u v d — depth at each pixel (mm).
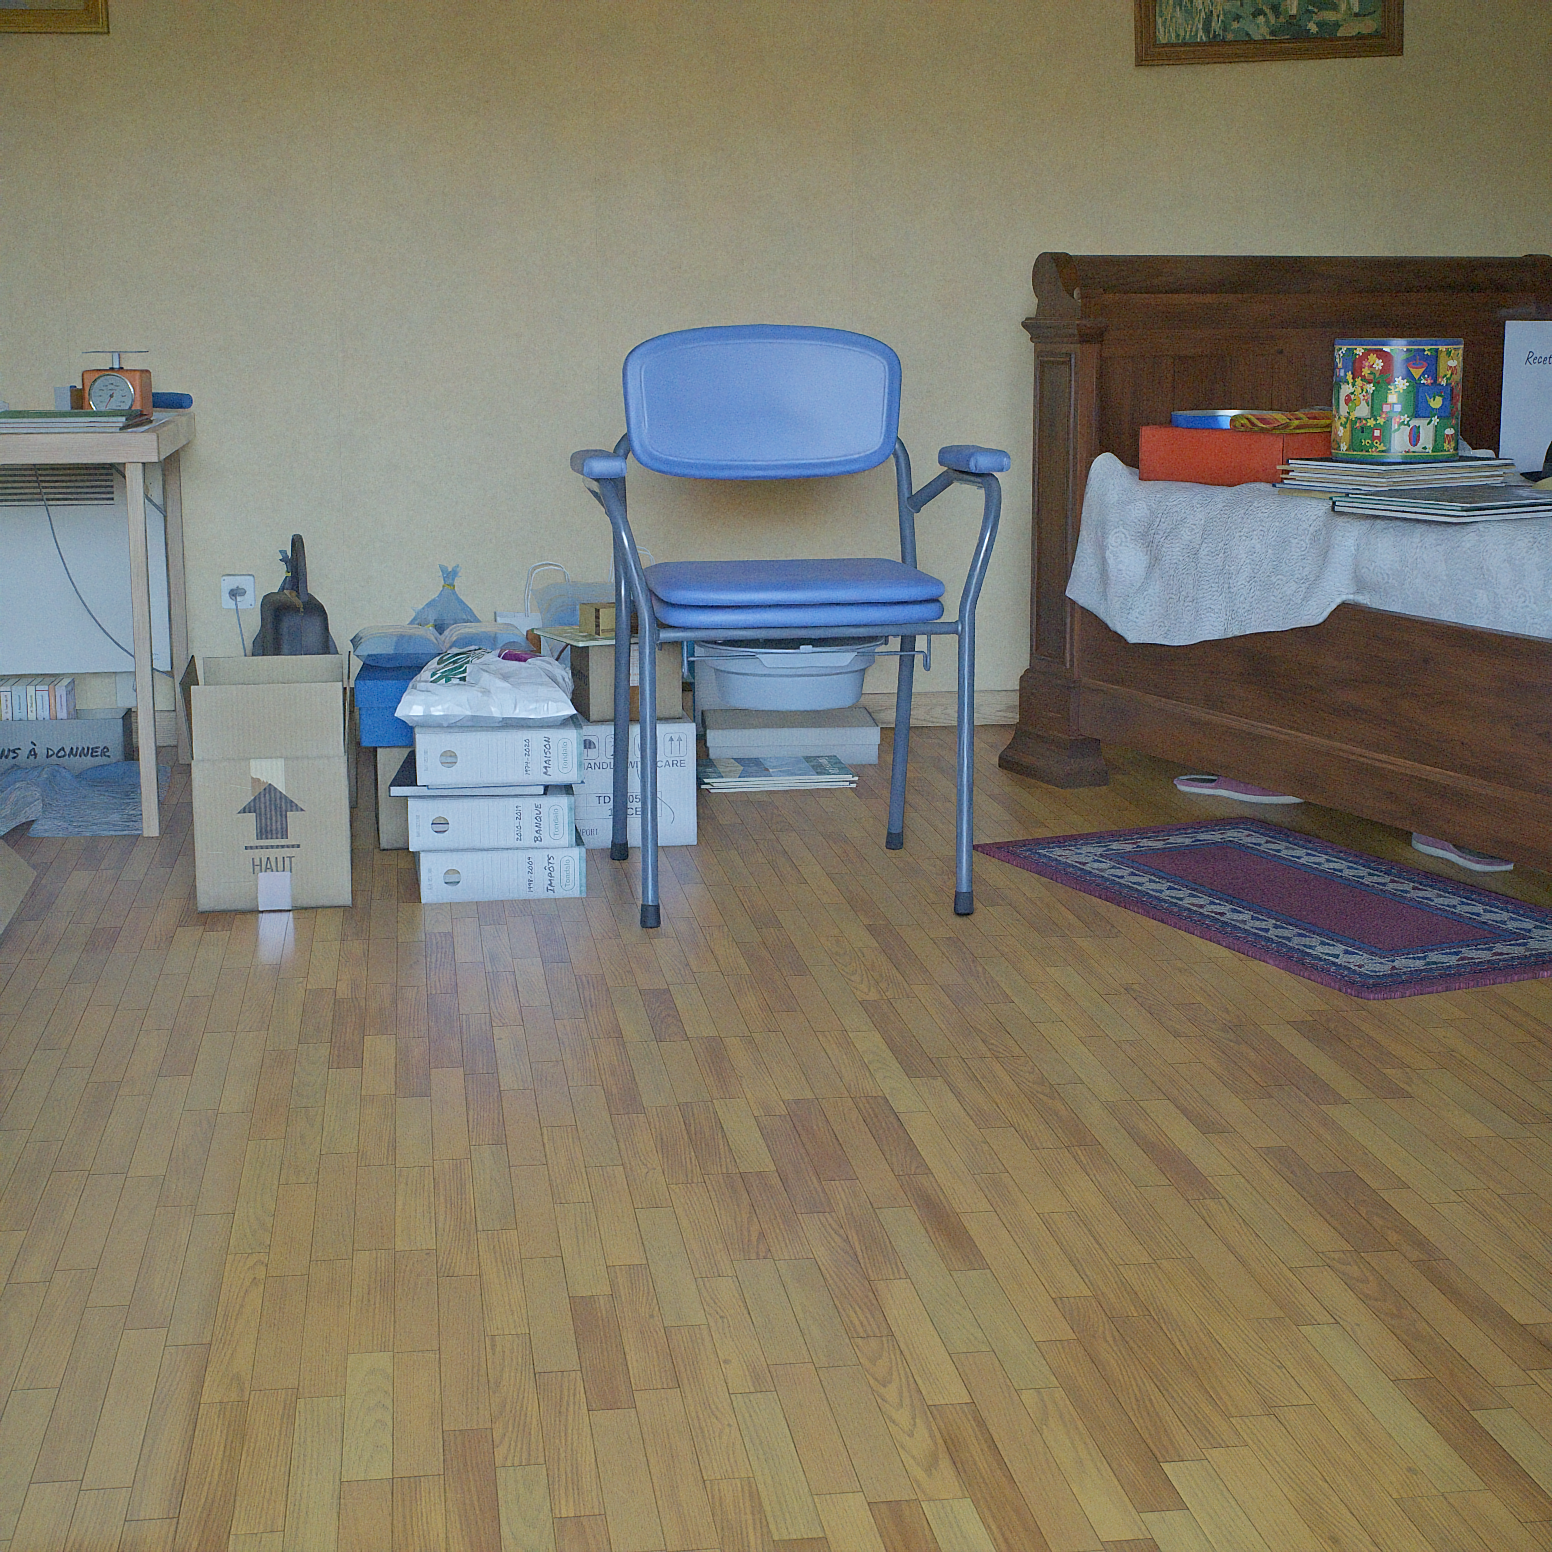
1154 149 5411
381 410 5283
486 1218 2594
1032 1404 2155
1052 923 3808
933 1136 2844
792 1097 2984
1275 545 4283
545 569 5388
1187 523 4516
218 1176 2721
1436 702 3893
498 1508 1973
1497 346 5255
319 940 3720
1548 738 3669
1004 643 5556
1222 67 5401
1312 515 4230
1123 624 4636
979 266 5403
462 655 4122
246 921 3835
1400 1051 3158
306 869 3895
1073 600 4833
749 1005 3372
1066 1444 2080
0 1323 2332
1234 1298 2381
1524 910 3846
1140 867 4143
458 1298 2387
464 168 5221
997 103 5348
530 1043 3203
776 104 5285
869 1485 2009
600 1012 3341
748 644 3884
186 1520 1955
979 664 5556
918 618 3766
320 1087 3027
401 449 5303
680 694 4345
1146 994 3419
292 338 5232
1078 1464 2044
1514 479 4760
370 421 5284
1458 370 4301
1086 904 3926
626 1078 3058
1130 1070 3084
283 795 3869
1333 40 5408
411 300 5252
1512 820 3742
